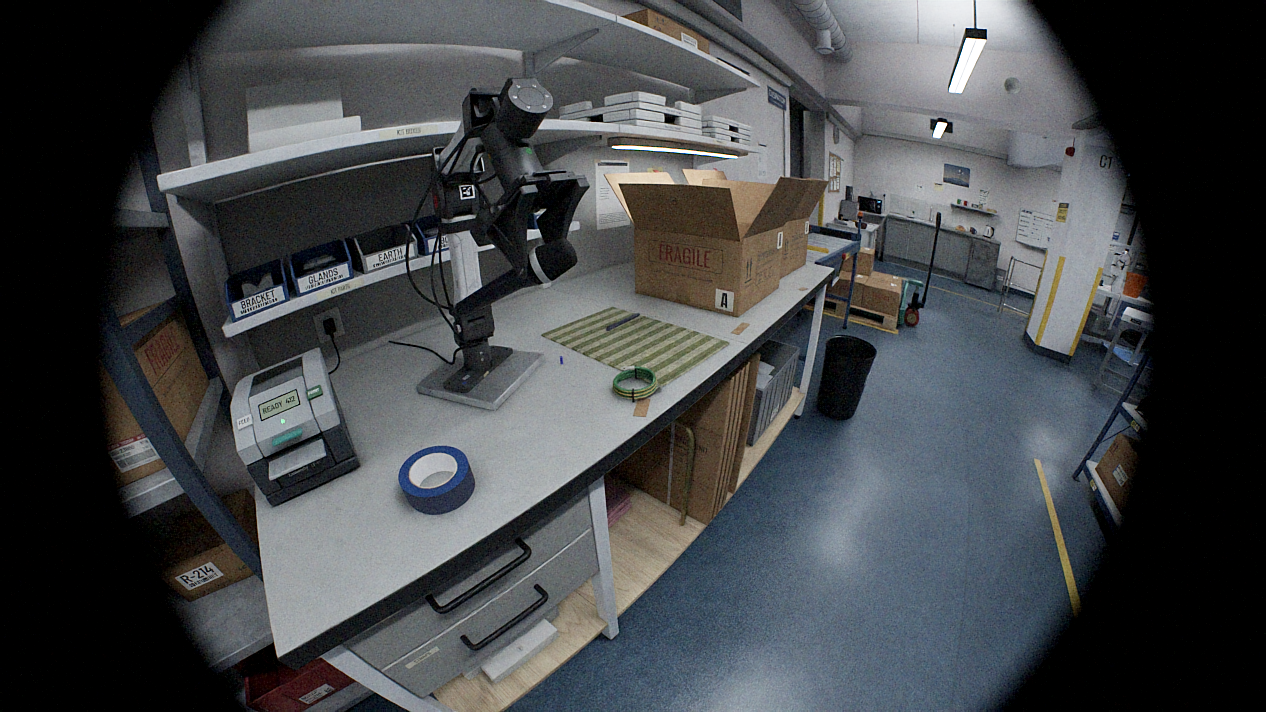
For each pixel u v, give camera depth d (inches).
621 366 34.14
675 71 55.12
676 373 32.81
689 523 49.80
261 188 23.38
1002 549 37.94
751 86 61.57
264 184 21.96
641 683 33.25
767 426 67.73
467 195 25.39
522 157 17.00
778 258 51.91
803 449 71.94
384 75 30.77
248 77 19.51
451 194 24.62
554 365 34.97
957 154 180.82
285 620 10.32
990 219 179.31
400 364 35.50
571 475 22.29
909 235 214.43
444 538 17.24
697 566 49.87
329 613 11.48
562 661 31.03
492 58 40.02
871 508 54.73
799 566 47.22
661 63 50.40
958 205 194.46
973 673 23.63
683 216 42.84
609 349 37.29
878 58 109.97
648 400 29.47
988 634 27.14
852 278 118.23
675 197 41.22
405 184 36.78
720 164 89.49
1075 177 70.64
